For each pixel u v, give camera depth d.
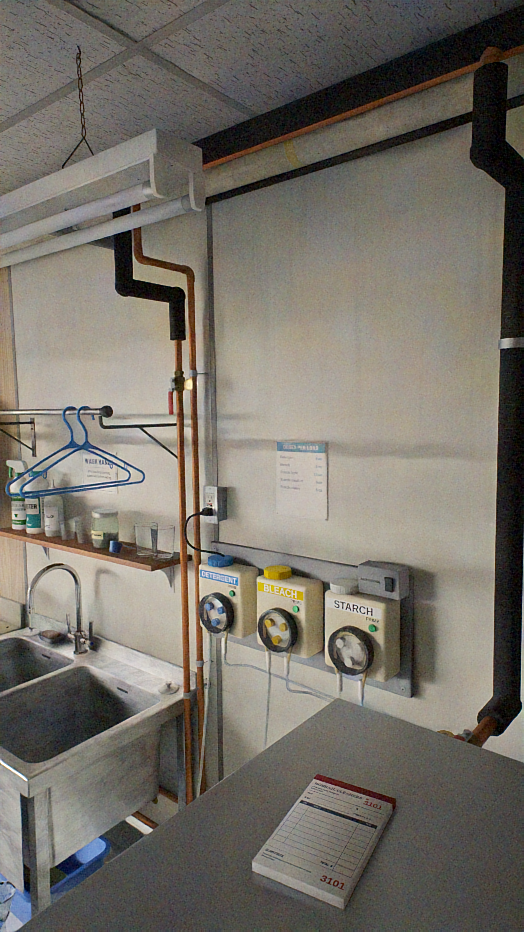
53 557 2.452
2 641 2.436
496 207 1.271
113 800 1.777
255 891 0.646
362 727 0.964
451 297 1.344
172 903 0.633
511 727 1.341
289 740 0.929
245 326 1.722
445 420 1.375
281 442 1.670
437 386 1.380
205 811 0.772
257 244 1.671
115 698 2.081
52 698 2.097
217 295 1.779
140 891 0.649
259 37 1.118
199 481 1.890
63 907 0.632
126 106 1.361
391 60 1.088
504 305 1.159
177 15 1.060
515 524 1.181
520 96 1.179
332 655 1.476
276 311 1.649
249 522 1.773
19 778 1.535
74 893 0.649
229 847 0.709
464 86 1.107
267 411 1.697
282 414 1.664
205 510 1.782
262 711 1.802
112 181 1.067
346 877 0.648
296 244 1.590
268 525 1.729
